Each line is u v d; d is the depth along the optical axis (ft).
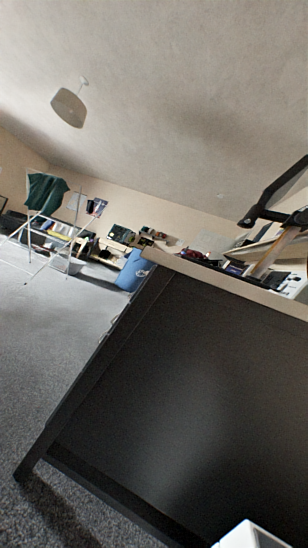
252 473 1.040
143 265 7.741
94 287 6.951
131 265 7.967
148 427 1.170
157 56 3.578
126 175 10.496
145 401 1.161
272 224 6.318
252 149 5.011
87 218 13.681
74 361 2.845
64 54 4.303
